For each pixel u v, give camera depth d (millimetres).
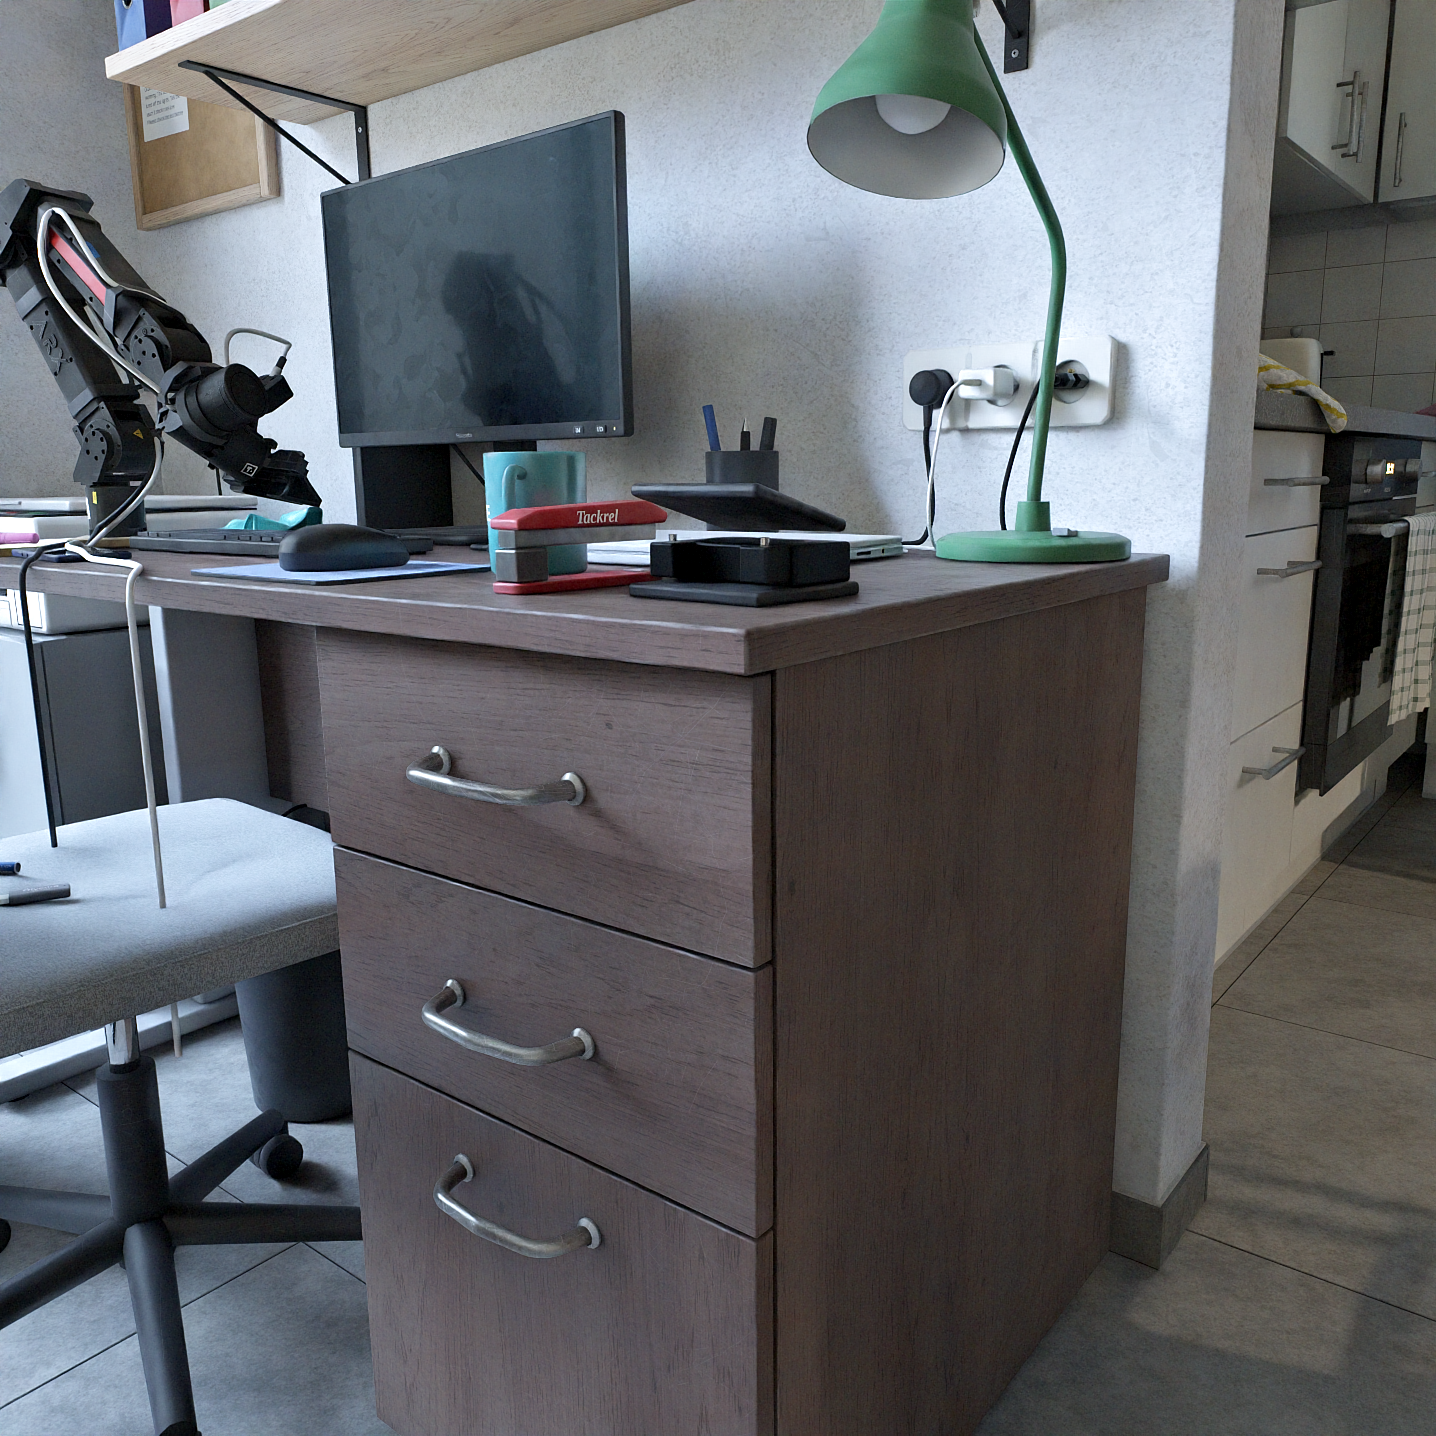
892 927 803
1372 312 3372
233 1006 1856
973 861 889
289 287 1929
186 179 2036
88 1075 1701
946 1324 946
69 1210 1210
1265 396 1501
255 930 1001
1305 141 2523
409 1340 981
